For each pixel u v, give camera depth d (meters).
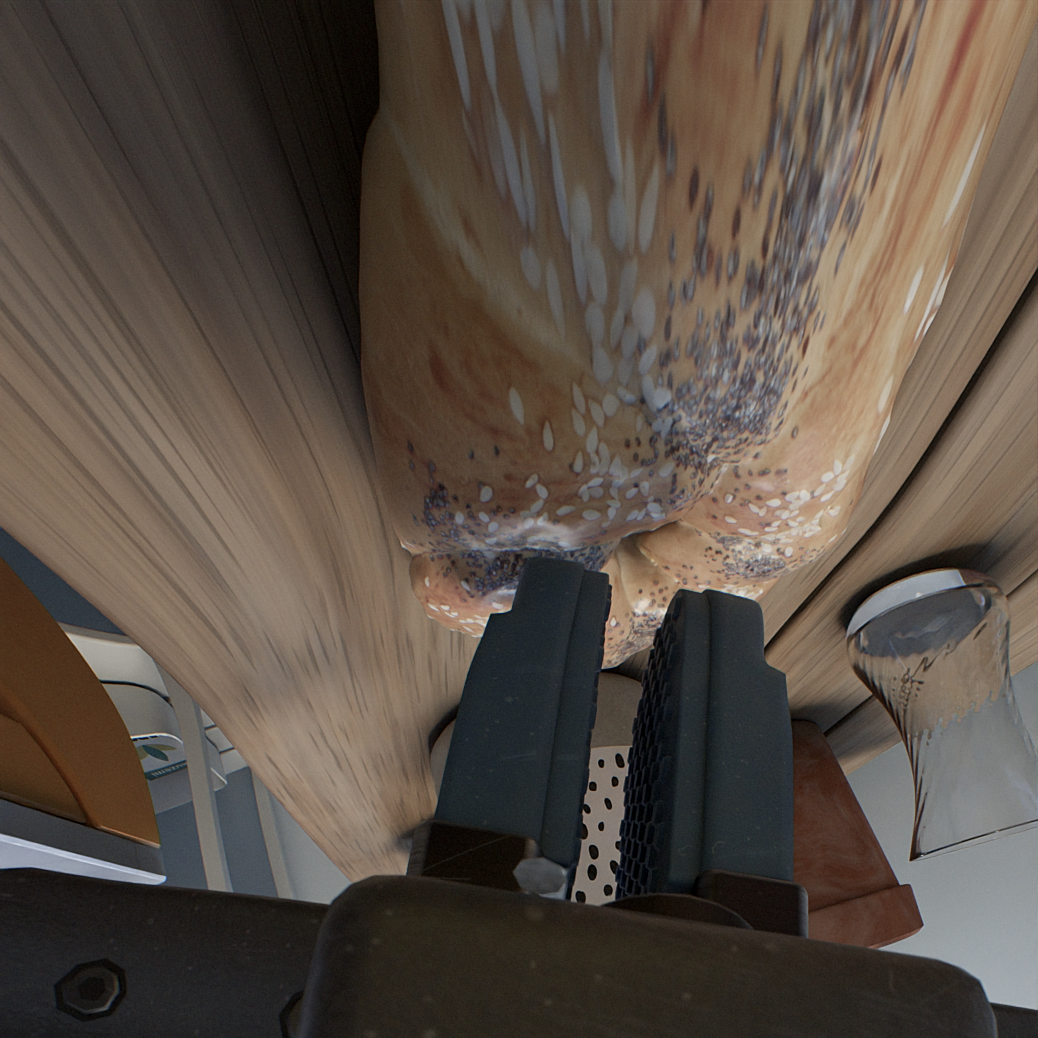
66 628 0.432
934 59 0.073
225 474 0.092
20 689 0.219
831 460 0.085
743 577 0.113
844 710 0.306
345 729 0.180
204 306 0.082
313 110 0.076
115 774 0.236
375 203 0.072
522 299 0.070
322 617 0.121
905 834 0.484
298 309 0.082
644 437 0.076
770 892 0.060
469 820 0.057
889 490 0.132
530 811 0.058
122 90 0.076
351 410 0.087
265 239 0.079
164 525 0.097
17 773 0.204
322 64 0.075
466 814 0.057
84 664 0.248
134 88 0.076
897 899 0.290
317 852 0.730
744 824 0.063
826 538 0.105
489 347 0.070
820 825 0.288
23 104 0.077
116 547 0.100
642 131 0.065
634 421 0.075
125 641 0.438
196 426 0.088
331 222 0.079
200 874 0.693
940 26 0.073
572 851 0.059
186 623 0.111
